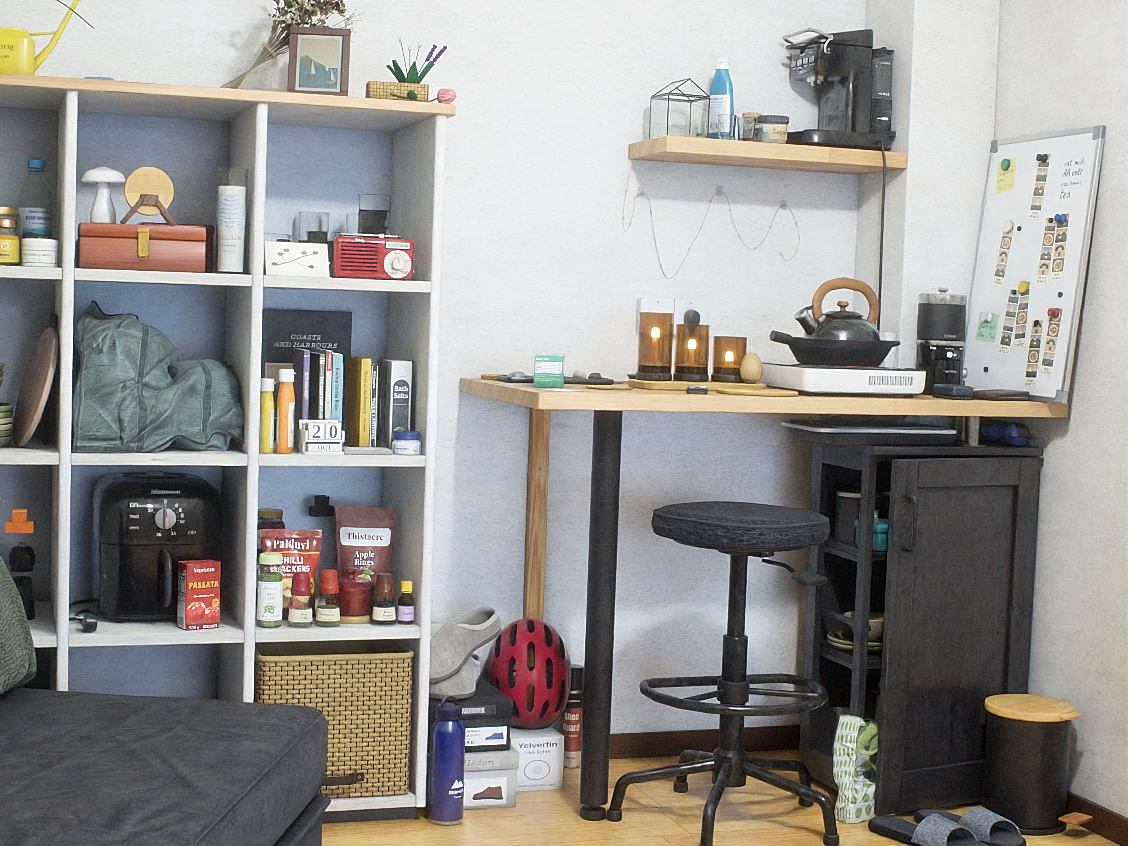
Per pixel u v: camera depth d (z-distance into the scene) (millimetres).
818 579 3441
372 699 3500
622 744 4103
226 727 2769
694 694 4168
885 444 3716
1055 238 3746
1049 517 3816
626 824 3581
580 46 3956
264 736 2735
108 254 3282
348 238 3437
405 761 3532
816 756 3909
